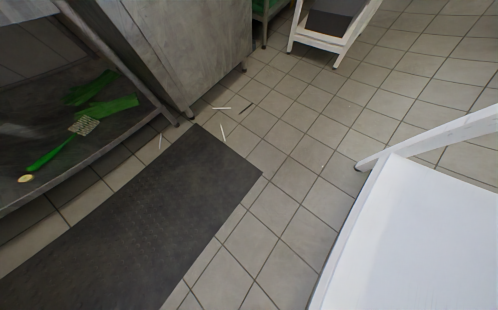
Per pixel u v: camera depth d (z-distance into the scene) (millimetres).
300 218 717
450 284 440
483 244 472
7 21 421
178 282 649
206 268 661
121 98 836
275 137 911
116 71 933
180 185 815
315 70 1127
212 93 1097
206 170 844
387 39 1192
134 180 847
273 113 988
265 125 952
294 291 615
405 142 559
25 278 706
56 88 882
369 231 485
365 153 834
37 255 737
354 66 1113
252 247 680
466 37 1116
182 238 710
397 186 536
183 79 744
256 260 660
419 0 1318
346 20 943
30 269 718
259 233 701
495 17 1154
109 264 692
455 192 524
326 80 1079
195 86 824
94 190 841
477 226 488
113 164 900
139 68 708
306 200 749
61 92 870
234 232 709
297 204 744
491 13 1172
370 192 532
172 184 820
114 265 691
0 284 710
